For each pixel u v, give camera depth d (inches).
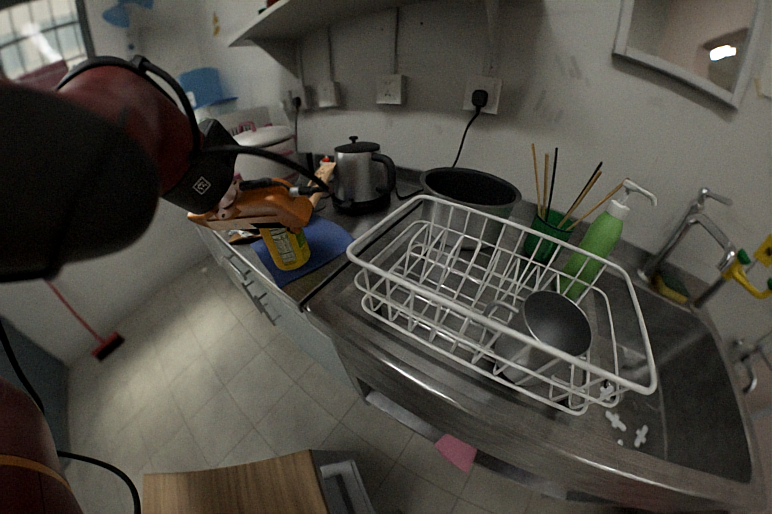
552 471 8.47
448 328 10.95
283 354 40.65
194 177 6.03
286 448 27.17
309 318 13.23
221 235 19.01
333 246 17.17
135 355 34.11
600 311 17.03
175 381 32.20
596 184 15.08
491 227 15.18
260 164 21.63
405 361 10.25
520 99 15.12
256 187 8.02
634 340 15.42
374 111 24.04
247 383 35.04
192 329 42.75
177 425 25.69
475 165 21.60
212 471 8.66
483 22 12.26
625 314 15.27
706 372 7.39
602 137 12.62
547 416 7.55
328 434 29.74
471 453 21.84
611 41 7.68
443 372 9.75
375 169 19.71
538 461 8.45
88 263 29.85
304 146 34.72
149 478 6.63
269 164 22.27
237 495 7.92
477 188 20.22
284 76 27.20
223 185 7.38
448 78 17.37
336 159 19.20
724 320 9.18
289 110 29.62
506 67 13.98
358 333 11.46
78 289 27.86
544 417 7.53
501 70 14.39
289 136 23.32
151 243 46.30
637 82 8.24
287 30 17.61
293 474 9.68
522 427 7.33
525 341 6.04
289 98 28.07
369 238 18.14
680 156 8.59
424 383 9.31
